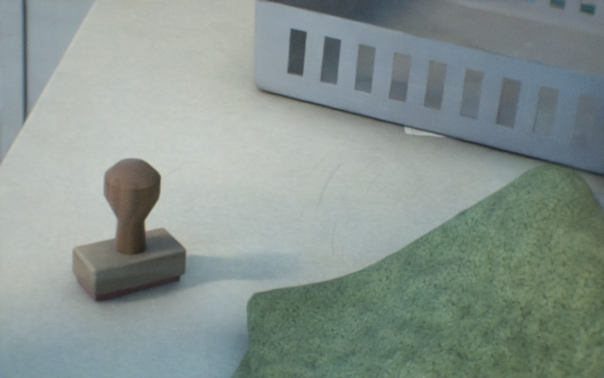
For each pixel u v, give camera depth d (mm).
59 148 816
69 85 901
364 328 609
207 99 901
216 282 696
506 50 1018
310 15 876
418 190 810
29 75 1305
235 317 668
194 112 881
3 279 680
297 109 900
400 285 619
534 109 844
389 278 627
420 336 577
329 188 801
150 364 626
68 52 952
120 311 664
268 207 773
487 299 579
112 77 919
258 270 710
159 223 745
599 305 542
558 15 1073
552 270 566
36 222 734
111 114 866
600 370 520
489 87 849
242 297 685
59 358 624
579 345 535
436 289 600
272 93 920
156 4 1054
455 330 571
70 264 699
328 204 783
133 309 666
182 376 620
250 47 991
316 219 766
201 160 819
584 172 853
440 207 793
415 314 592
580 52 1028
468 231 614
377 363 578
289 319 629
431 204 795
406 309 600
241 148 839
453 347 563
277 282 701
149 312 665
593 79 820
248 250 728
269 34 894
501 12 1088
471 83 953
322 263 723
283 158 832
